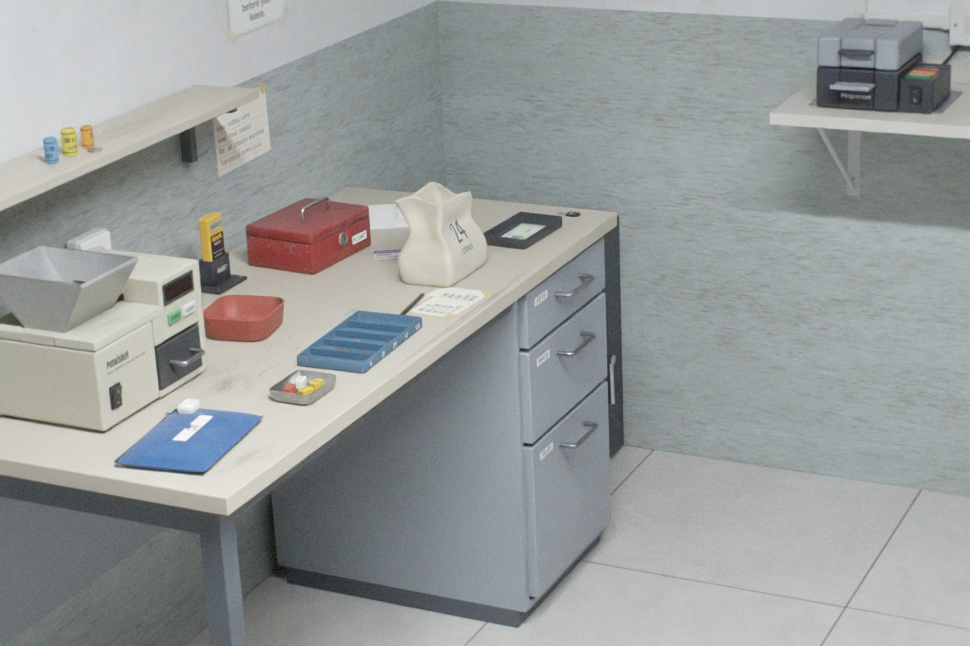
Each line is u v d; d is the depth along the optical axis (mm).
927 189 4407
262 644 4093
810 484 4699
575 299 4087
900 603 4138
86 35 3587
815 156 4495
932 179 4394
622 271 4804
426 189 3886
